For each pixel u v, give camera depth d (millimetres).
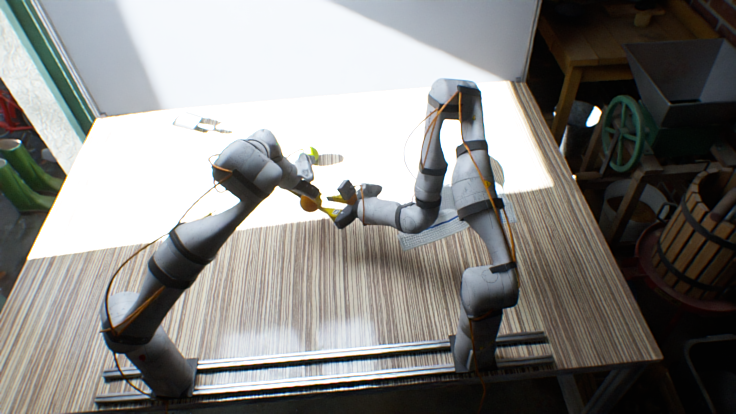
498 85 2037
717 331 2092
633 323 1281
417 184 1191
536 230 1508
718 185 1748
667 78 1931
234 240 1538
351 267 1447
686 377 1770
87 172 1791
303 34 1834
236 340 1304
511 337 1251
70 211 1659
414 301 1359
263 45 1854
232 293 1405
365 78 1993
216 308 1373
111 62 1855
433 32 1867
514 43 1926
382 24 1829
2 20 1896
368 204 1311
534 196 1604
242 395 1201
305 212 1604
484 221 1009
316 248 1501
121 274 1469
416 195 1201
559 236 1488
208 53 1861
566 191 1612
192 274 921
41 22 1807
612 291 1349
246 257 1490
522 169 1692
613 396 1408
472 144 1047
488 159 1047
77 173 1790
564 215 1543
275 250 1504
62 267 1497
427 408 1937
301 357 1241
